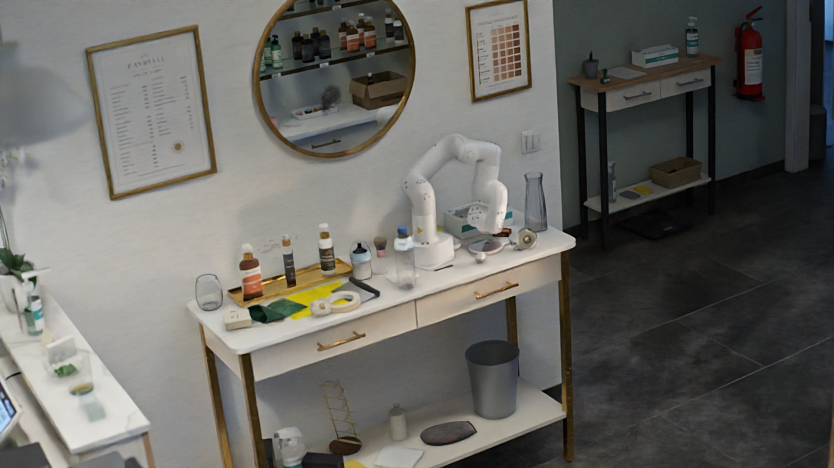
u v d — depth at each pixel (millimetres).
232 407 4348
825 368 5165
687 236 6594
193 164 4004
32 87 1752
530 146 4674
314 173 4252
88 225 3883
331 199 4316
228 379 4308
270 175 4168
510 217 4518
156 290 4071
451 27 4364
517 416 4610
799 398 4961
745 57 6799
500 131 4600
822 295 5808
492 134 4586
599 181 6673
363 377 4601
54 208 3808
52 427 3399
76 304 3936
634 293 6005
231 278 4203
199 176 4016
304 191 4252
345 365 4545
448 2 4328
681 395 5077
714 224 6716
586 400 5109
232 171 4091
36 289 3645
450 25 4359
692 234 6613
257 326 3905
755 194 7077
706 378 5187
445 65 4396
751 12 6777
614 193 6496
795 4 6975
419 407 4777
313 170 4247
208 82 3957
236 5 3929
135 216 3958
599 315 5819
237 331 3886
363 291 4064
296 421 4504
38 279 3657
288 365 3916
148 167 3926
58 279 3880
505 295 4286
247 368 3840
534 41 4563
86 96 3759
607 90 6157
